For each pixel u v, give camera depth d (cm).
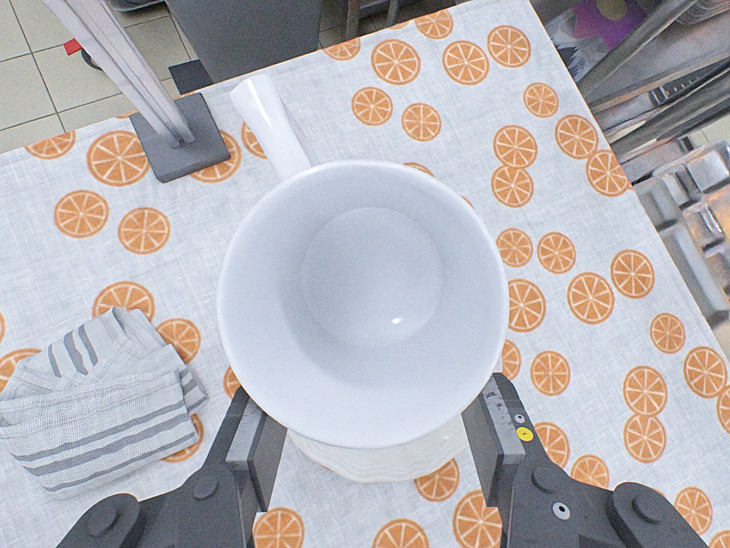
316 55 33.0
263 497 9.1
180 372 26.6
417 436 9.1
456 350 11.2
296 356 12.3
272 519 26.9
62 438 23.8
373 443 9.2
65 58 103.8
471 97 34.8
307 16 87.7
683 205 89.5
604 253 34.3
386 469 25.3
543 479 7.6
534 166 34.6
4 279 26.7
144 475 26.1
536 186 34.3
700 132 133.3
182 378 26.6
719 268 89.0
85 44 18.0
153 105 24.3
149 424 25.2
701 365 34.0
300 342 13.4
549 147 35.2
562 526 7.0
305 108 32.1
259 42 88.9
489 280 9.3
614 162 36.0
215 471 8.1
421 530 28.3
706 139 133.4
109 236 28.2
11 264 26.9
